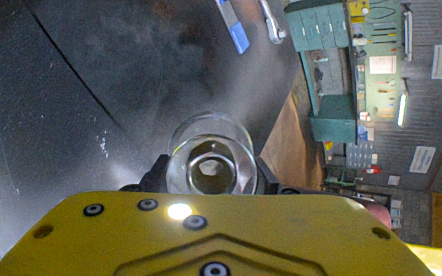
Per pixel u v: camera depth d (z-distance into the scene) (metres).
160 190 0.097
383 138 3.597
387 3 1.992
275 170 2.571
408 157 3.515
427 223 3.302
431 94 2.444
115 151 0.200
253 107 0.404
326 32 2.255
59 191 0.156
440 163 3.021
